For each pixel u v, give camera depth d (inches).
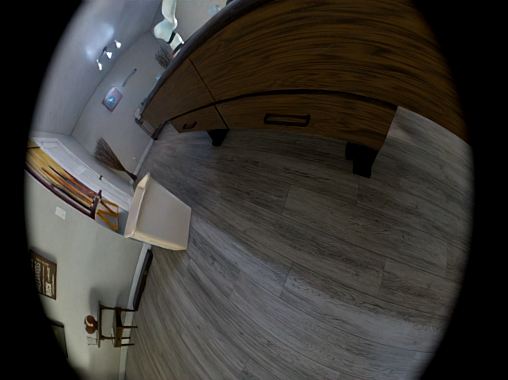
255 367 18.25
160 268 41.88
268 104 14.04
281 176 33.85
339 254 21.14
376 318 12.47
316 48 7.06
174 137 86.92
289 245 26.61
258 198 34.47
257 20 7.14
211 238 36.31
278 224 29.50
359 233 20.42
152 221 28.53
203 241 37.20
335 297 18.42
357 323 14.19
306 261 23.77
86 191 29.23
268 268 26.64
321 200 26.88
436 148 11.65
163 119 33.14
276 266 26.09
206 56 11.93
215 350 22.77
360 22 3.60
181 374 21.51
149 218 27.78
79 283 17.91
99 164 70.40
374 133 8.67
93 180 44.26
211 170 47.97
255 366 18.36
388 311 11.53
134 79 86.89
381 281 14.69
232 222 35.23
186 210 42.37
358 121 9.14
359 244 19.71
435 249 8.19
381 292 13.90
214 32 8.86
